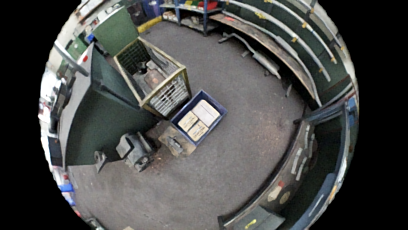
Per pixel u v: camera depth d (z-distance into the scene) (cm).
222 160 91.2
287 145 91.1
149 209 71.3
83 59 24.1
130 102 56.3
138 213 66.5
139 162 59.1
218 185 83.5
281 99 108.6
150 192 79.8
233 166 89.0
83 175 69.8
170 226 63.2
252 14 82.5
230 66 122.1
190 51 131.0
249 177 84.2
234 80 115.9
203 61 124.7
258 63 125.1
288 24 54.6
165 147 95.5
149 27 164.4
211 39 139.7
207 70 120.2
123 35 62.0
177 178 86.3
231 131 99.2
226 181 84.5
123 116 52.3
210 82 115.2
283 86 114.5
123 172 85.1
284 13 45.5
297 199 41.2
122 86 67.6
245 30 90.4
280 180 60.6
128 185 80.2
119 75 80.3
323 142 54.9
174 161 91.5
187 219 69.0
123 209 64.7
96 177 76.0
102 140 44.5
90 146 35.2
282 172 64.0
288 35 67.7
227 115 103.9
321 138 65.6
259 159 89.4
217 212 72.3
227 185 83.0
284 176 62.2
